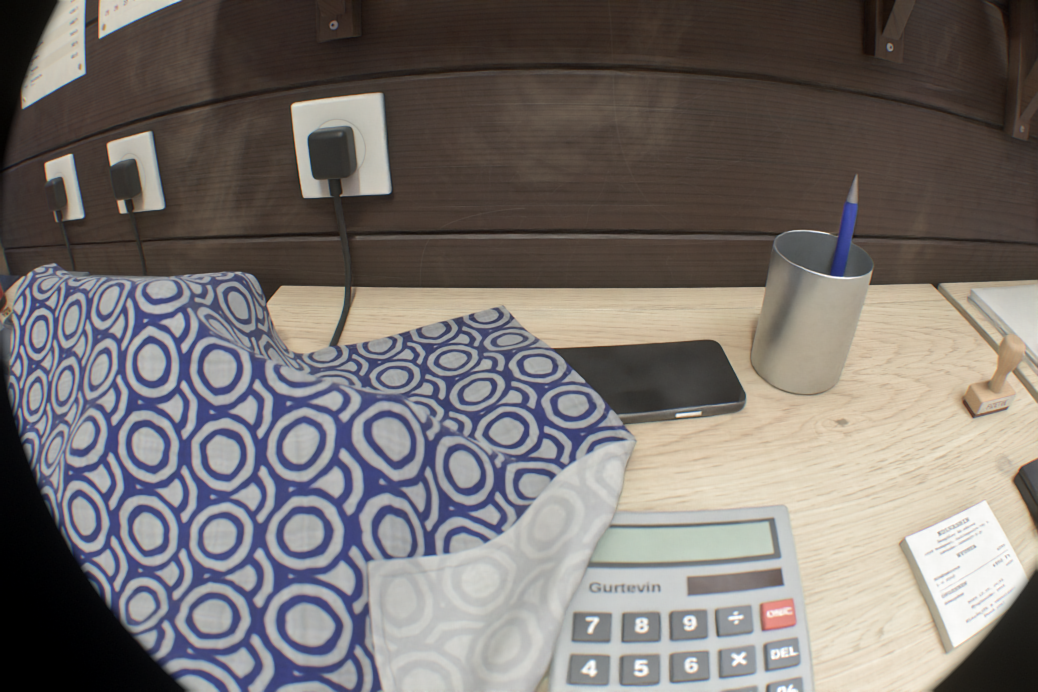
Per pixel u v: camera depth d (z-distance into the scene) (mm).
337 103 375
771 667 140
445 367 353
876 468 252
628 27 361
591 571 193
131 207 392
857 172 407
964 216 422
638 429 302
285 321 401
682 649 157
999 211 417
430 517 211
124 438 165
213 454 188
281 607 136
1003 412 268
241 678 99
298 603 140
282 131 393
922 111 377
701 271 452
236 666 103
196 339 210
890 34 327
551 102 388
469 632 175
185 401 195
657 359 349
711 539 202
